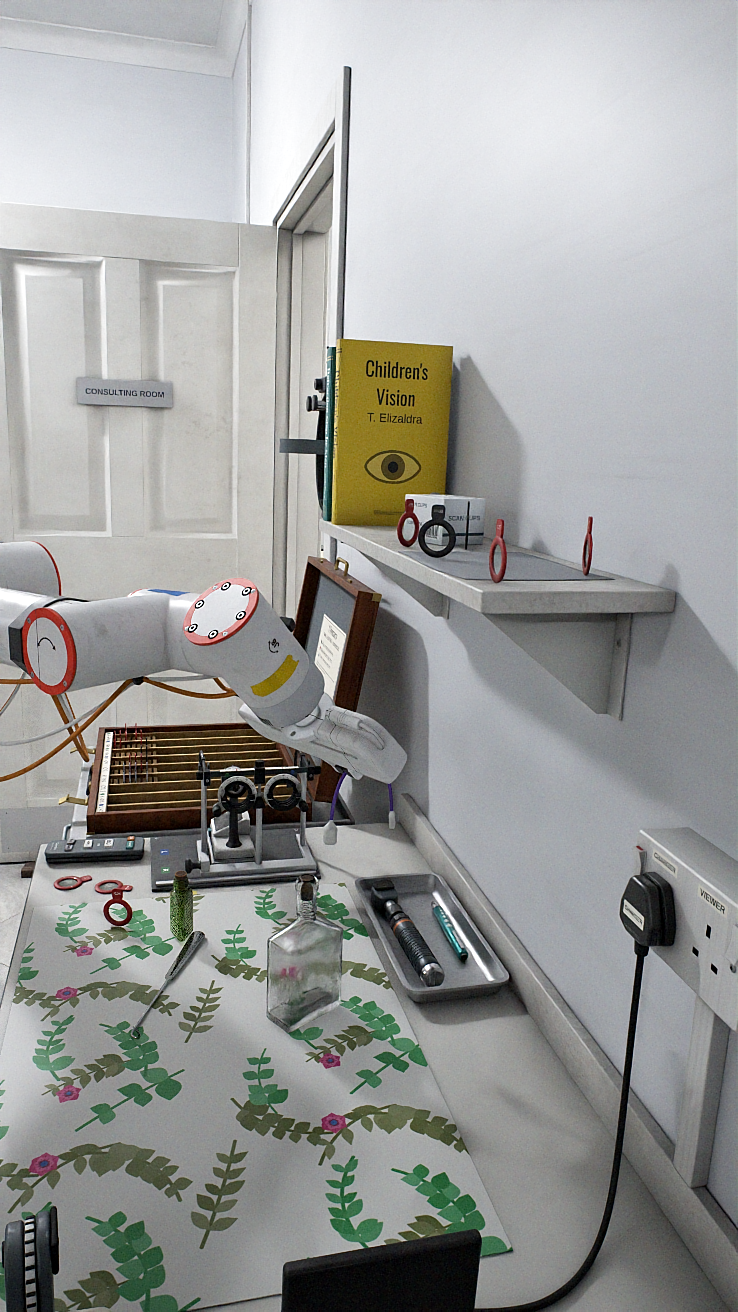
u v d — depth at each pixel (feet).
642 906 2.213
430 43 4.355
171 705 9.921
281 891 4.114
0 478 9.033
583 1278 2.243
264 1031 3.130
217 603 2.768
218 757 5.787
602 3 2.753
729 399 2.193
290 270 9.293
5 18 12.073
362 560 5.883
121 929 3.743
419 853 4.566
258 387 9.332
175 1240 2.299
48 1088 2.816
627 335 2.646
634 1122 2.582
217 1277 2.202
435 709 4.457
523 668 3.413
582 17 2.878
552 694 3.174
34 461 9.074
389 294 5.142
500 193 3.550
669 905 2.197
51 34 12.379
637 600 2.388
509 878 3.580
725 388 2.207
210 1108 2.759
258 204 10.593
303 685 2.892
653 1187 2.490
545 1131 2.725
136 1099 2.784
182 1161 2.552
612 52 2.701
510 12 3.426
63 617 2.614
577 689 2.734
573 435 2.986
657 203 2.481
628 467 2.653
